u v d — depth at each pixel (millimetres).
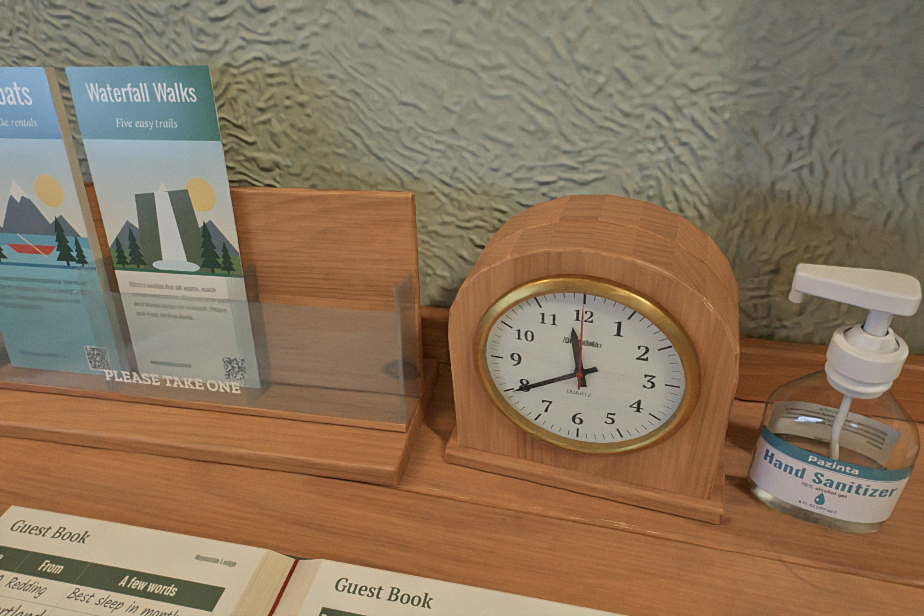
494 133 390
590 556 340
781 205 368
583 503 369
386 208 381
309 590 322
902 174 342
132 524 380
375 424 405
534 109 375
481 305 326
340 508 378
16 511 378
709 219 385
